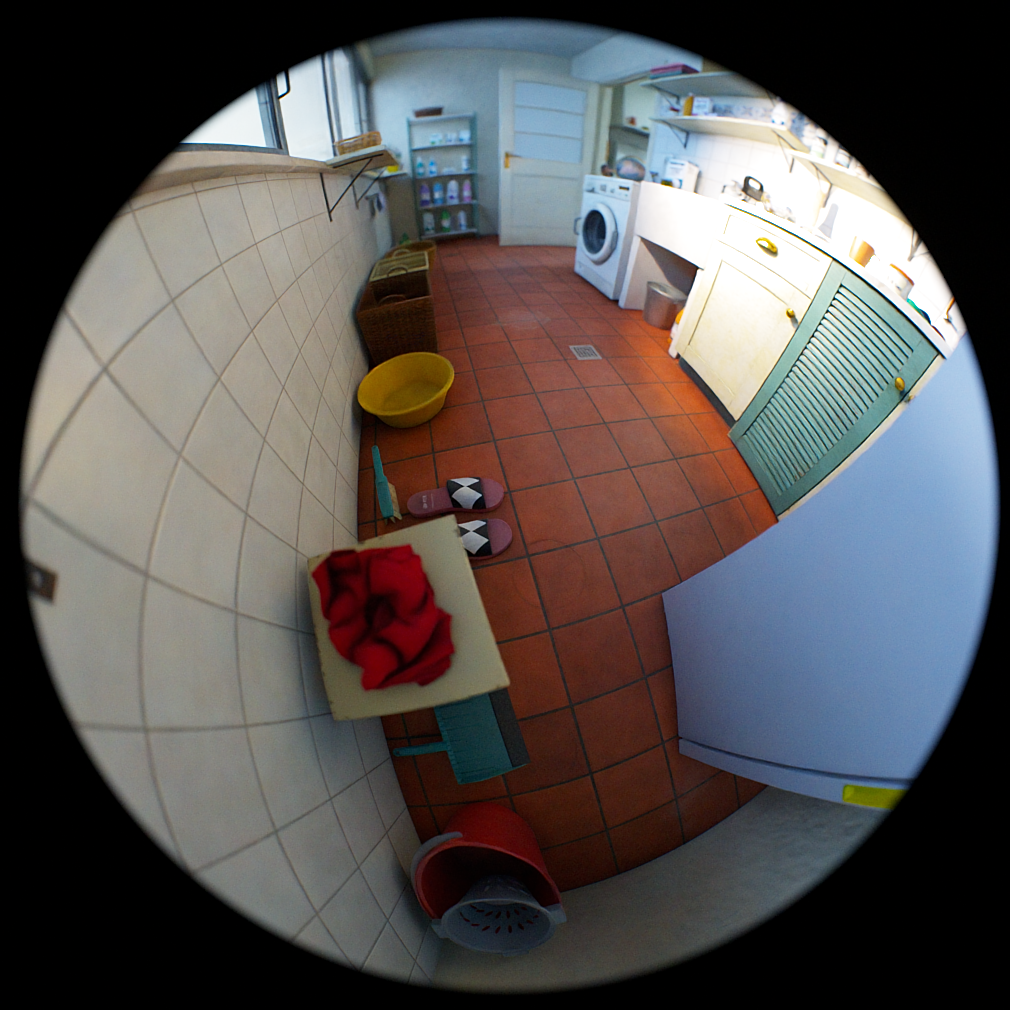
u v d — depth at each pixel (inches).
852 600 7.30
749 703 13.23
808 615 10.15
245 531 12.92
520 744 21.87
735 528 32.59
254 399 14.72
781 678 11.08
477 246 90.28
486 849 15.55
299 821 6.81
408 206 81.19
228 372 11.63
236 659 9.30
